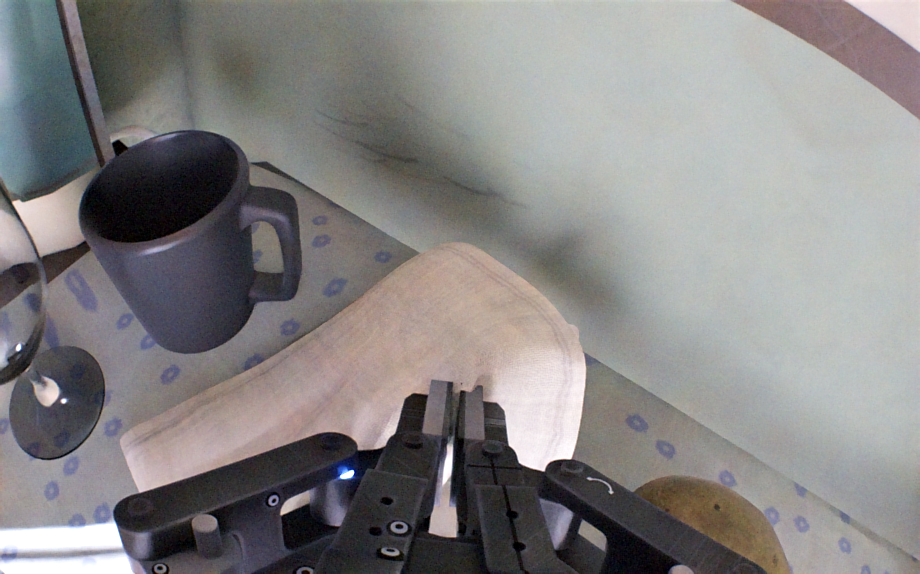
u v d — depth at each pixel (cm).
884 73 14.2
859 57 14.6
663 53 19.9
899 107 14.5
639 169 24.1
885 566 20.0
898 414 21.6
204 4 34.7
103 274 25.3
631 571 9.2
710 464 23.9
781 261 22.1
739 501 15.6
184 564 7.4
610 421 24.8
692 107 20.6
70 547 15.5
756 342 25.6
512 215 30.7
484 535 8.2
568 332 18.1
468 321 18.4
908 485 23.1
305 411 19.5
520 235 31.3
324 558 6.7
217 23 35.3
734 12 16.9
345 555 6.9
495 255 33.5
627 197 25.5
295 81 34.3
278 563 7.4
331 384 20.1
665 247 25.8
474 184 30.9
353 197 38.5
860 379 22.4
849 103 16.0
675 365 30.1
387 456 11.1
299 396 20.2
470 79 26.4
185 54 40.6
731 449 25.0
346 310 24.2
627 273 28.3
